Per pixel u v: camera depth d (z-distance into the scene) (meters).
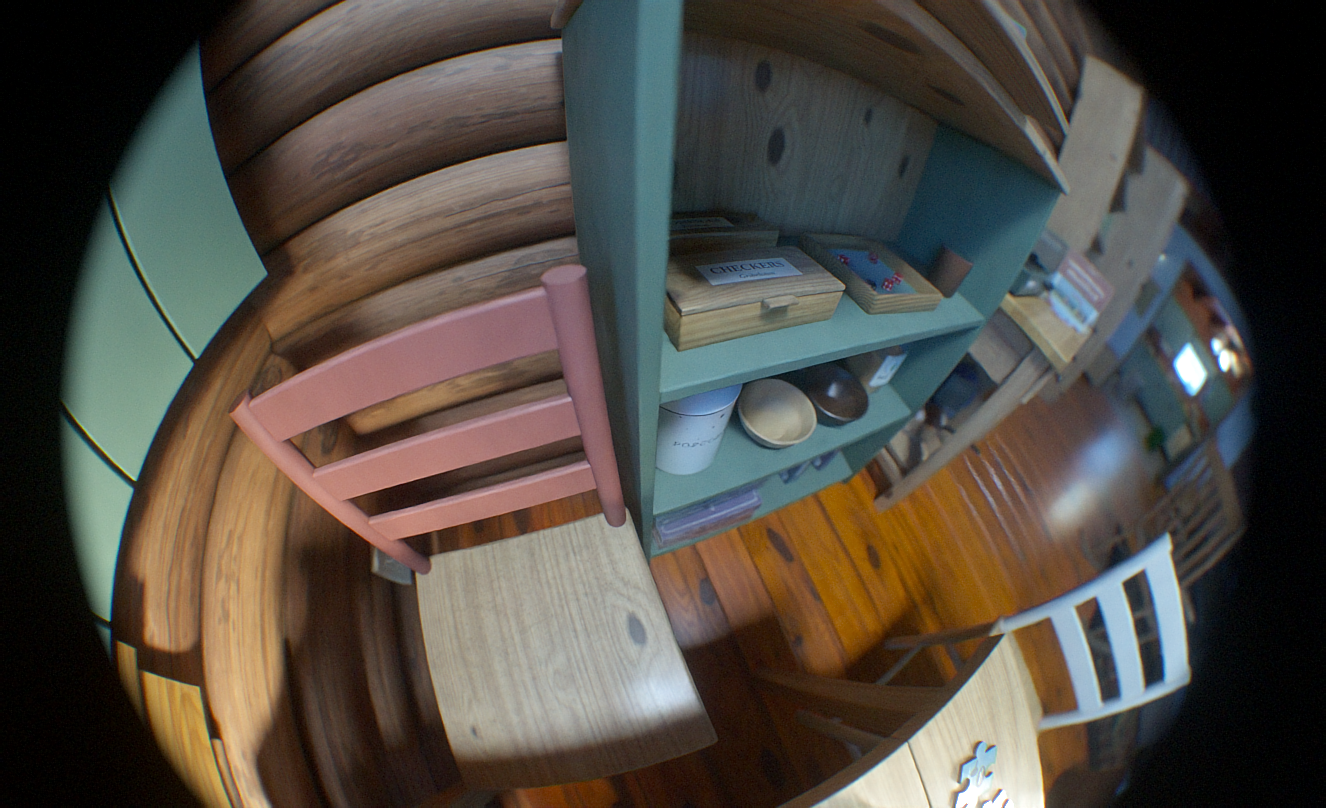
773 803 0.468
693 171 0.395
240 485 0.211
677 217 0.420
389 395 0.226
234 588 0.145
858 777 0.119
